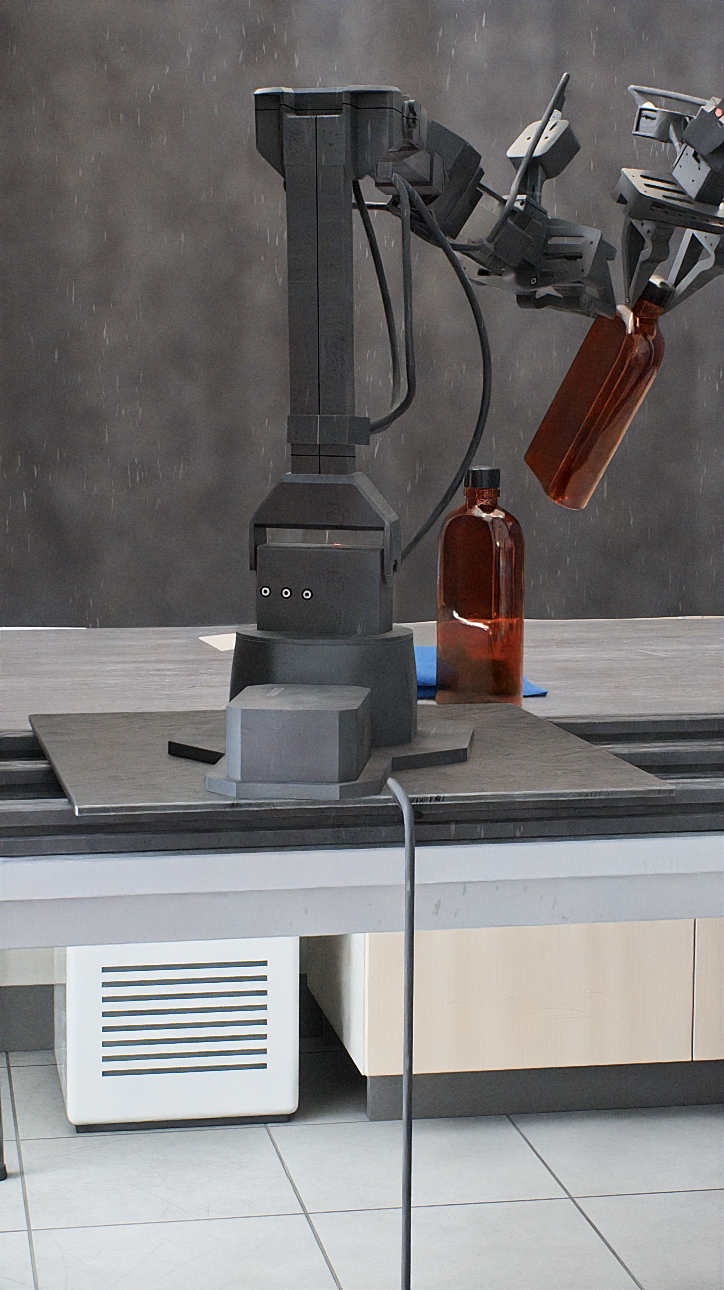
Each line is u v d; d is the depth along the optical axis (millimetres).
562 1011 3169
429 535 2789
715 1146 3119
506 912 1523
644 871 1529
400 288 2737
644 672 2350
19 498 2686
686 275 2099
